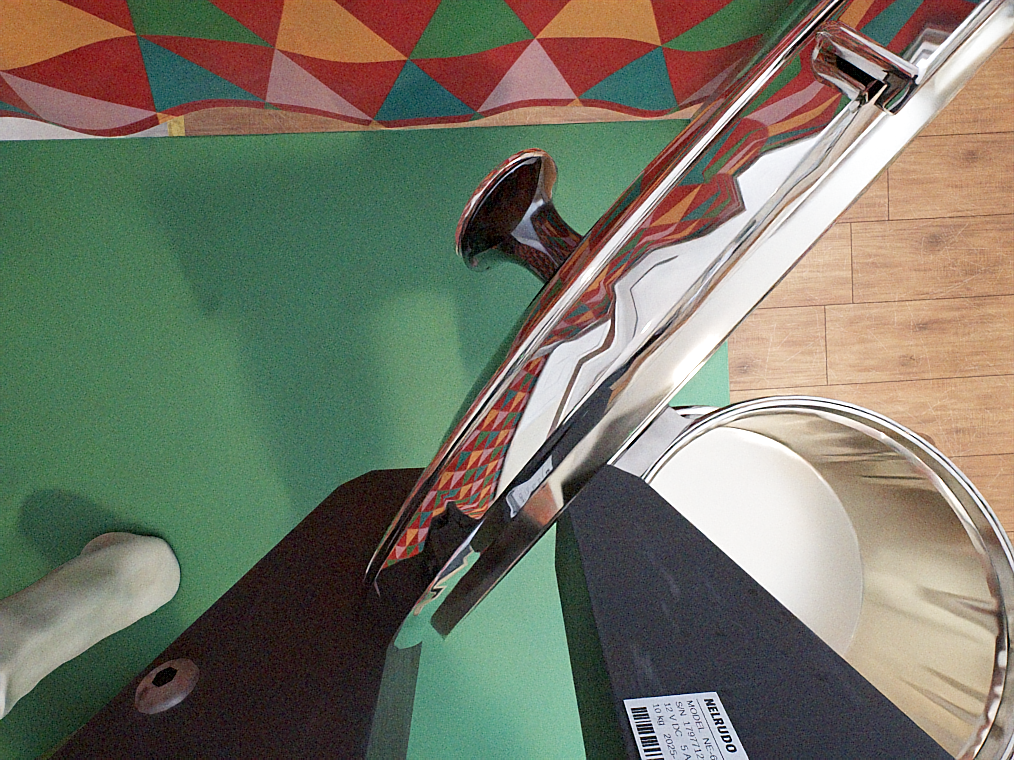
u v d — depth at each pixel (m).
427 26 0.228
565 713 0.344
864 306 1.235
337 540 0.080
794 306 1.227
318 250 0.326
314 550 0.078
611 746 0.058
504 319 0.333
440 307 0.331
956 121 1.230
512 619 0.340
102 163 0.318
